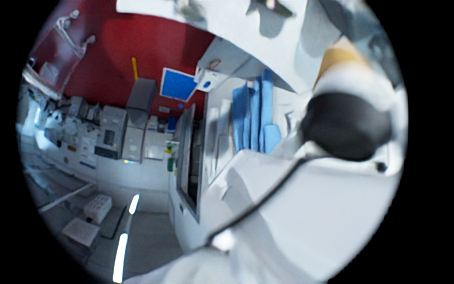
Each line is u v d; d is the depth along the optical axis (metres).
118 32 0.720
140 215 2.516
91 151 2.442
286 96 0.523
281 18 0.152
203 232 0.934
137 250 0.949
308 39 0.175
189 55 1.269
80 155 2.103
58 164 1.218
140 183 3.169
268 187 0.056
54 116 1.390
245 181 0.077
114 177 2.722
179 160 2.594
